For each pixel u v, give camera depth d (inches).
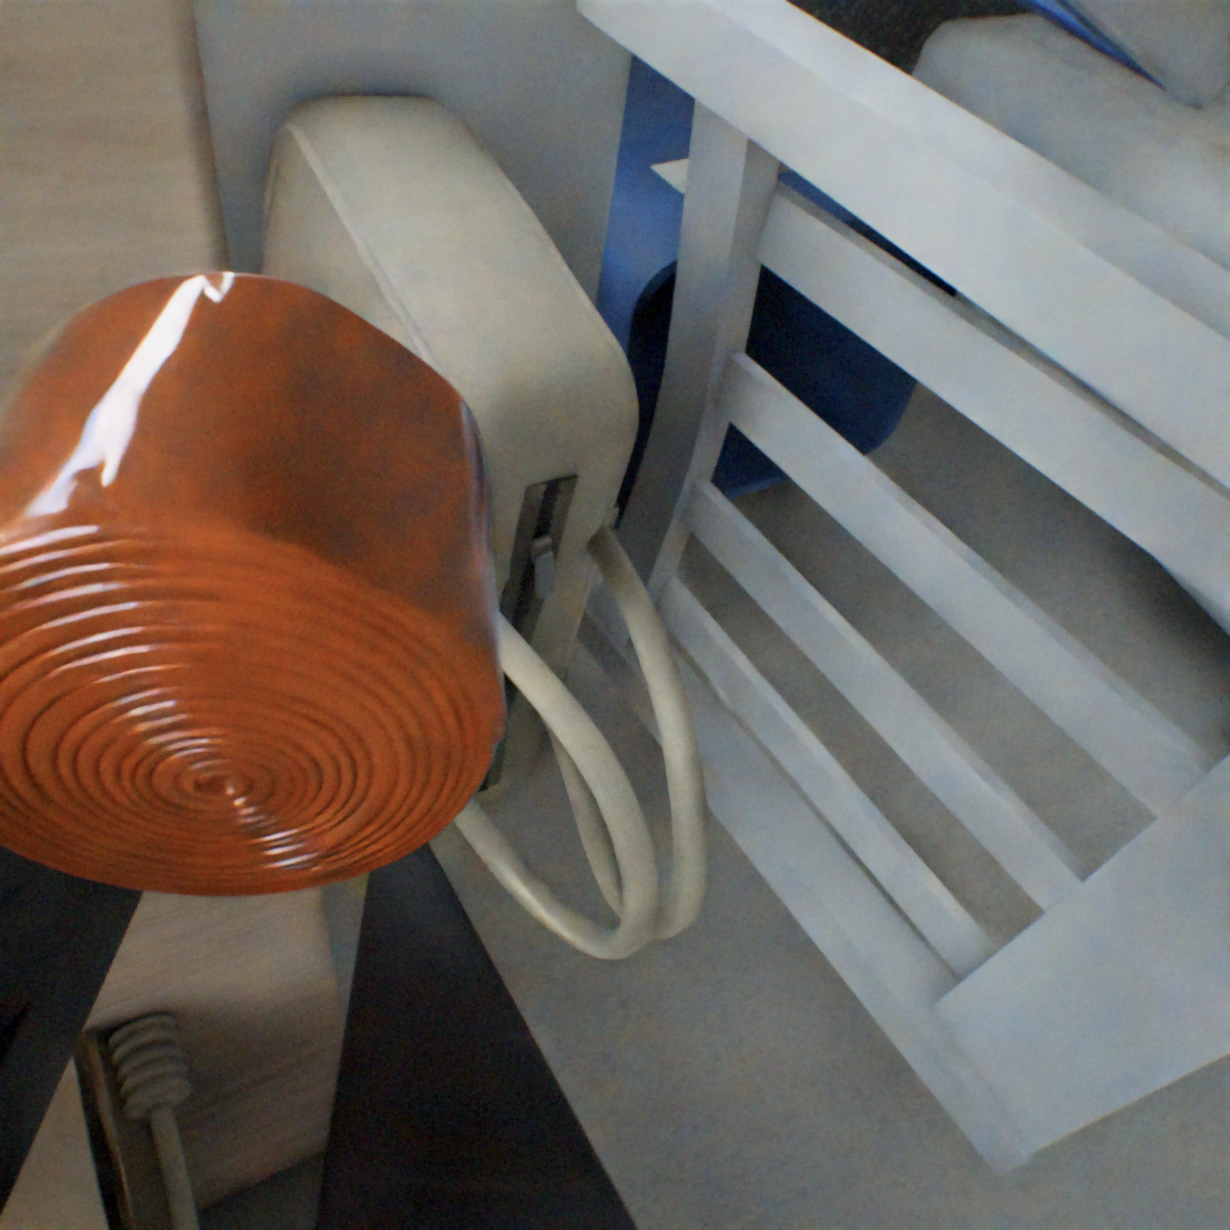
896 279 15.19
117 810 2.34
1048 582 36.88
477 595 2.24
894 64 45.02
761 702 22.61
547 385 13.22
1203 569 12.90
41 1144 11.34
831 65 14.09
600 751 13.07
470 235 14.65
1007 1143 19.26
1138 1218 23.36
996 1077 19.39
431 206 14.85
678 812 13.45
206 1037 14.29
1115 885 16.06
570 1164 2.00
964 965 20.06
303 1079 17.62
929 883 20.16
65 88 4.92
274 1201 21.24
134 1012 12.65
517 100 18.47
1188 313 10.92
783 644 33.19
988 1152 19.90
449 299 13.54
